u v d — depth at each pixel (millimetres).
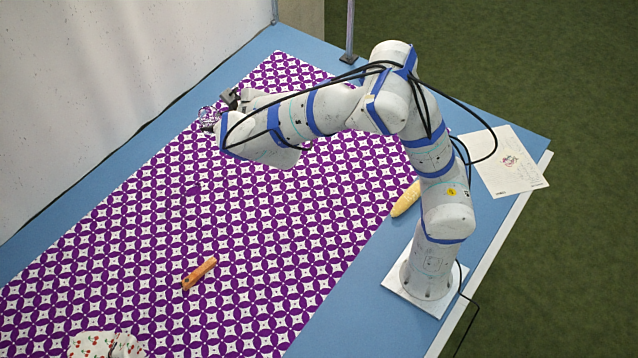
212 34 2135
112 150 1963
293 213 1793
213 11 2078
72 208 1814
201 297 1611
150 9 1813
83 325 1561
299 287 1628
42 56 1555
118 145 1972
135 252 1707
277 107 1181
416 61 1111
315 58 2274
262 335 1538
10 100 1530
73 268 1674
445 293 1591
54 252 1709
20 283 1644
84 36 1635
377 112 1027
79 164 1857
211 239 1734
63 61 1620
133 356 1473
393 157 1937
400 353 1504
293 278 1647
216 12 2095
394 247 1712
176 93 2123
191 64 2104
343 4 4048
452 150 1263
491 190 1845
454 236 1319
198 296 1613
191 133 2017
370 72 1039
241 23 2251
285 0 2655
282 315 1574
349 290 1622
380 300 1602
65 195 1847
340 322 1561
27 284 1642
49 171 1765
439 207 1284
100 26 1676
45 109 1641
